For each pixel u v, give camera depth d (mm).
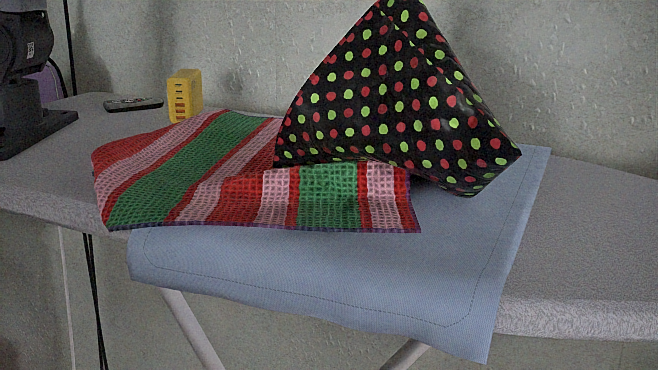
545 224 552
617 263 485
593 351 884
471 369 980
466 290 435
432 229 535
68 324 1309
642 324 427
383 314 447
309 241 498
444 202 593
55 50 1162
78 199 594
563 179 660
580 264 483
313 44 930
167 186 607
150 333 1284
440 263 468
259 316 1140
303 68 950
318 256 478
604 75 772
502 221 552
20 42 708
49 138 778
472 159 506
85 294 1338
